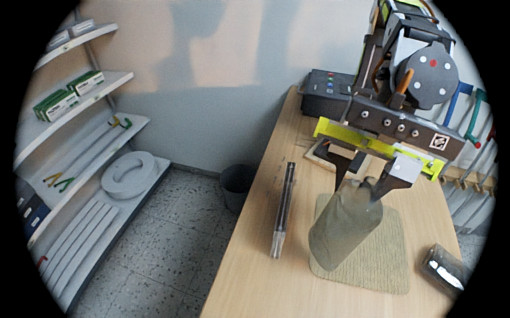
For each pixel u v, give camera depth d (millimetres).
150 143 1748
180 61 1138
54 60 1002
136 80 1315
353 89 503
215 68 1113
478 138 922
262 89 1125
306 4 794
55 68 1027
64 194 992
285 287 408
